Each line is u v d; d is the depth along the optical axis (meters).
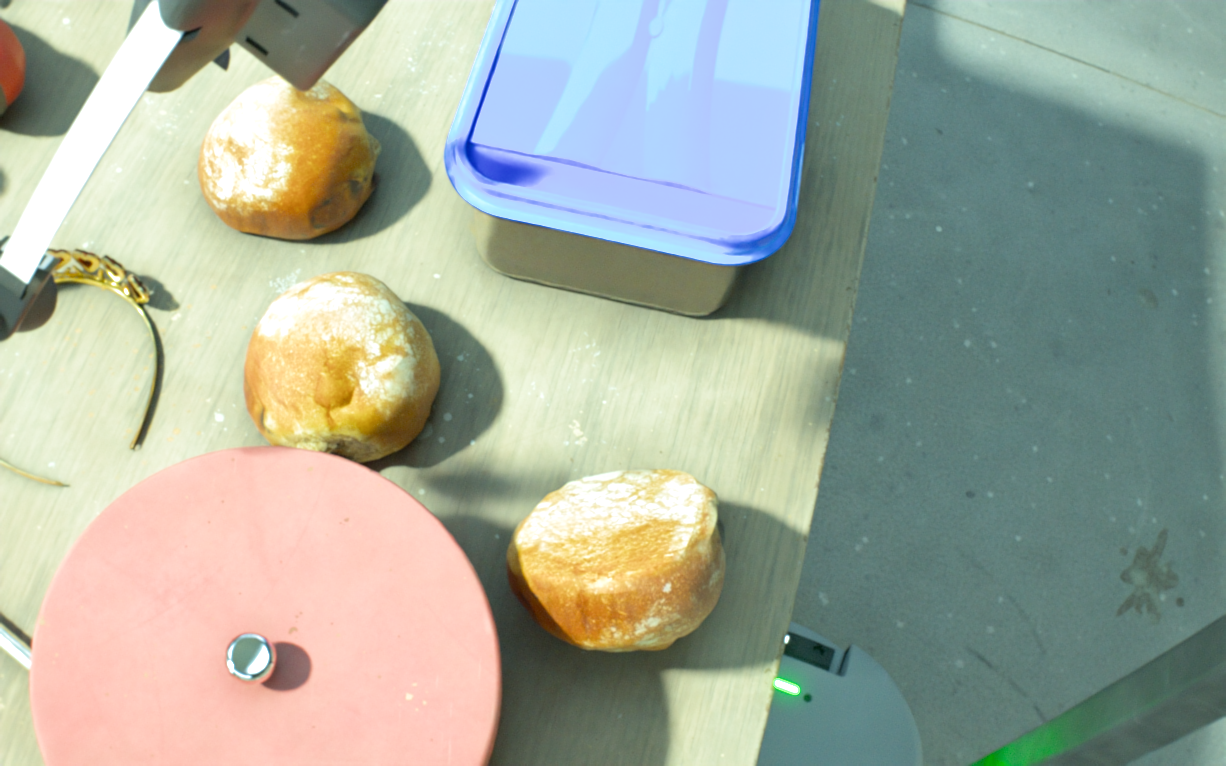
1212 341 1.647
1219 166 1.826
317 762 0.452
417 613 0.487
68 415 0.603
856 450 1.492
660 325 0.671
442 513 0.603
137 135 0.695
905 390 1.542
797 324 0.681
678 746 0.560
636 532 0.535
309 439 0.577
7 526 0.569
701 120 0.626
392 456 0.615
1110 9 1.979
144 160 0.686
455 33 0.759
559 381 0.647
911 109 1.784
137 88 0.332
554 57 0.638
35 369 0.613
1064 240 1.699
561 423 0.635
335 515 0.503
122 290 0.637
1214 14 2.027
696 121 0.625
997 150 1.767
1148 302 1.664
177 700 0.455
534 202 0.590
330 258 0.667
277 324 0.584
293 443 0.580
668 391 0.651
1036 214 1.716
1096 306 1.648
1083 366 1.595
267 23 0.323
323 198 0.645
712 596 0.527
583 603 0.517
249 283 0.654
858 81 0.780
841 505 1.454
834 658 1.243
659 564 0.510
